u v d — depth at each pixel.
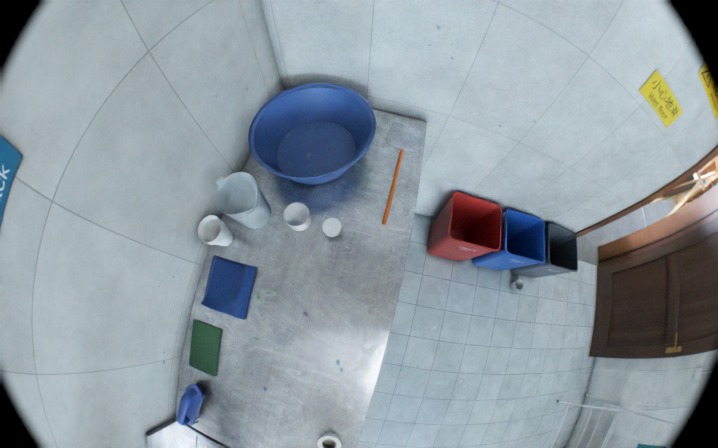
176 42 0.276
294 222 0.598
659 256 0.695
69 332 0.157
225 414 0.461
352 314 0.573
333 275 0.604
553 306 1.368
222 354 0.523
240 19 0.409
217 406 0.467
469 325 1.349
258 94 0.650
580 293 1.390
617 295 1.105
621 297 1.050
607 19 0.159
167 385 0.429
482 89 0.585
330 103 0.708
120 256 0.301
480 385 1.209
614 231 1.586
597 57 0.277
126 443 0.197
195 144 0.460
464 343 1.311
